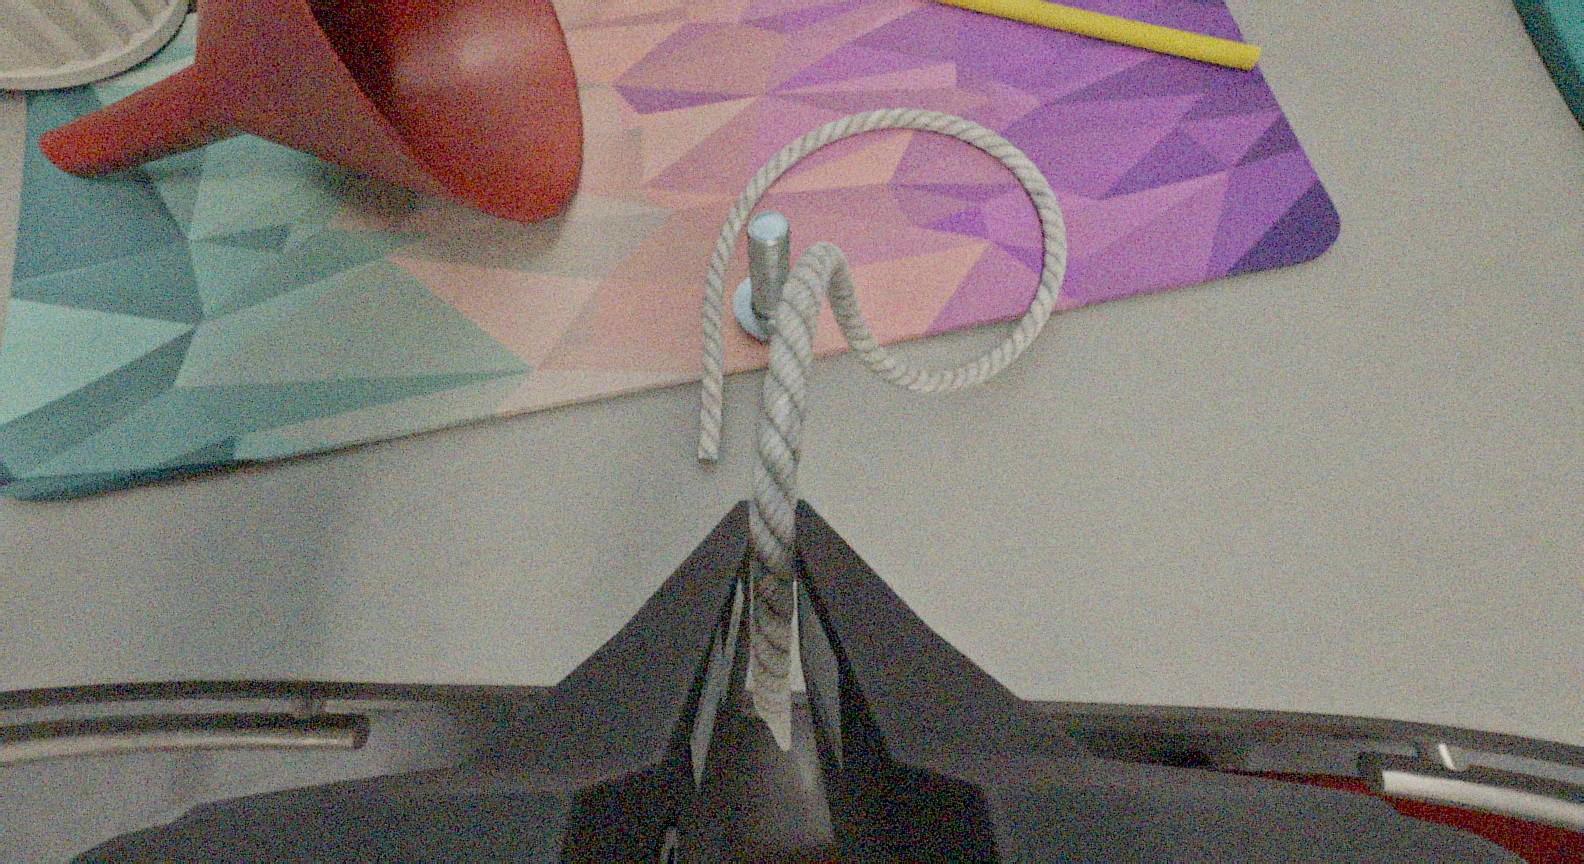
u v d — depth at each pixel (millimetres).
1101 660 232
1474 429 254
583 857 52
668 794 74
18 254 287
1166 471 252
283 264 284
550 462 259
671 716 76
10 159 307
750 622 120
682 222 285
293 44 200
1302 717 228
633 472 257
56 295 281
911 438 258
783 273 236
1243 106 295
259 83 227
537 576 246
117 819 1019
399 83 289
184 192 296
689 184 291
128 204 294
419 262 282
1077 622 236
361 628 242
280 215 291
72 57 305
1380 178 287
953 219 282
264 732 294
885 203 286
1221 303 272
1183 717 230
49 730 299
